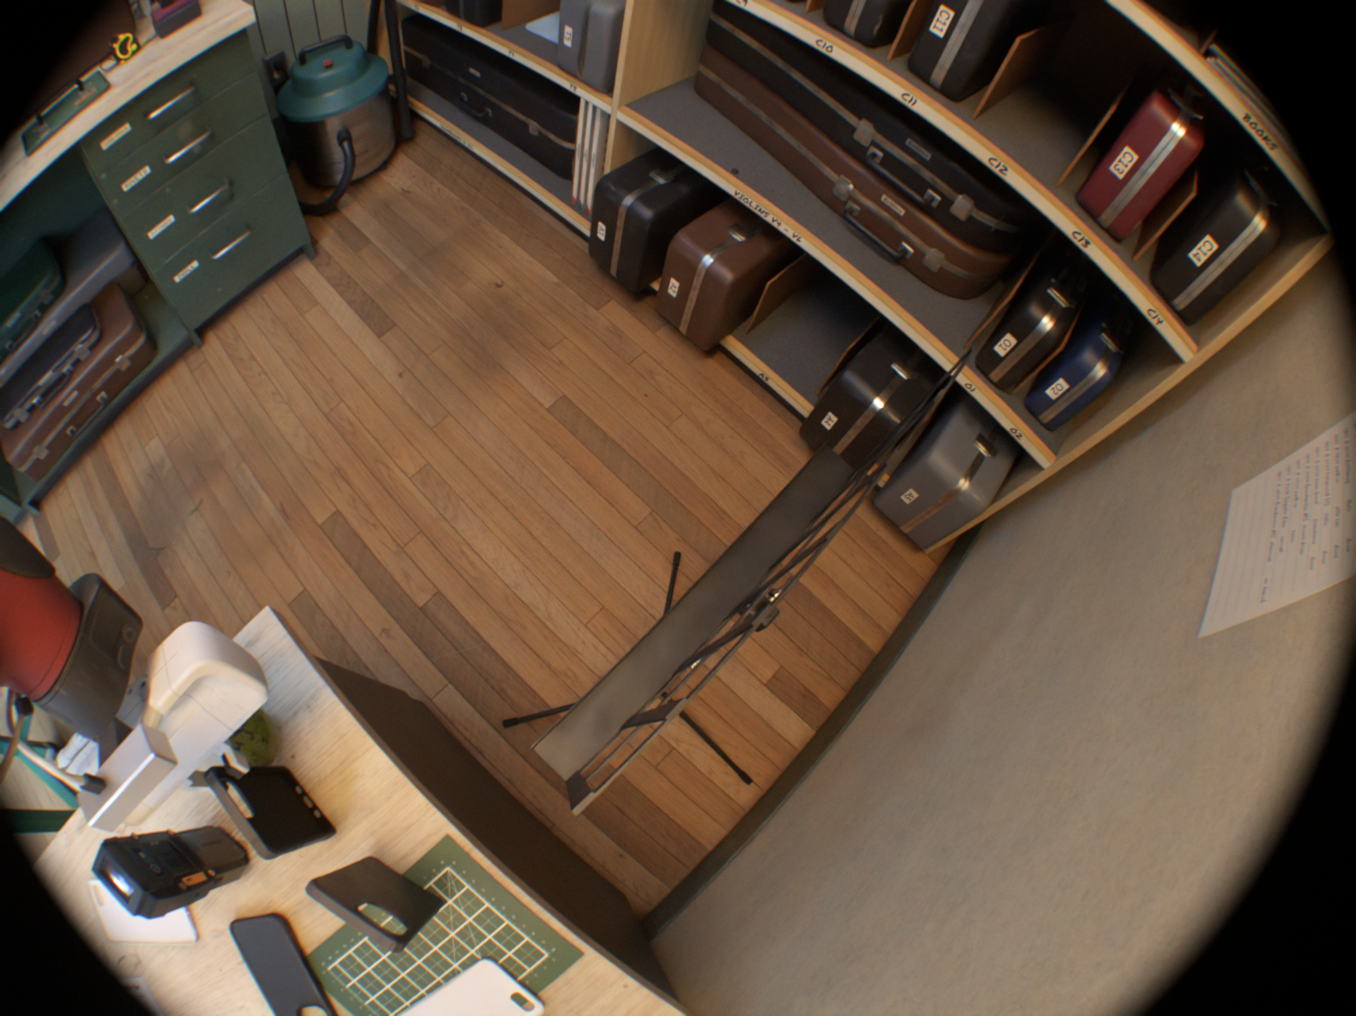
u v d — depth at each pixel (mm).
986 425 1239
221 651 366
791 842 947
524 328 1617
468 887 511
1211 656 401
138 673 1139
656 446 1540
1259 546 413
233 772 399
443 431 1482
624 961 602
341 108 1415
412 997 451
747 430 1589
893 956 479
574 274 1702
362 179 1762
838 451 1393
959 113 781
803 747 1313
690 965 796
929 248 1084
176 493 1319
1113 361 896
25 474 1095
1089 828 401
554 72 1279
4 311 1014
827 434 1384
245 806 502
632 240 1407
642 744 347
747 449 1570
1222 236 554
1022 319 934
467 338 1585
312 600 1290
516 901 513
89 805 241
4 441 1016
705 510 1496
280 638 576
